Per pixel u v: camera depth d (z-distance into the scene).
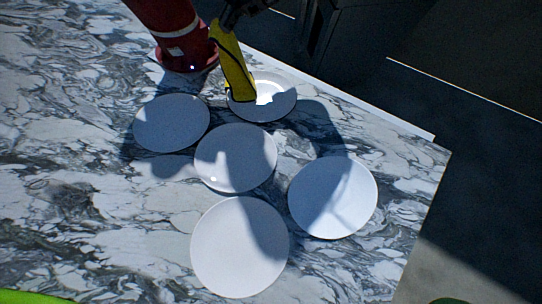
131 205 0.305
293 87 0.383
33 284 0.261
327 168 0.322
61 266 0.270
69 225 0.292
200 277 0.251
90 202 0.306
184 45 0.363
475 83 1.404
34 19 0.486
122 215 0.298
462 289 0.965
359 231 0.294
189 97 0.374
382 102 1.435
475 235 1.068
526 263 1.016
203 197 0.311
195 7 1.876
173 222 0.295
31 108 0.377
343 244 0.286
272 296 0.259
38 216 0.296
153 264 0.272
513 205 1.138
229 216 0.293
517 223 1.097
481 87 1.405
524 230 1.082
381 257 0.280
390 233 0.293
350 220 0.287
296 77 0.419
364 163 0.339
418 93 1.475
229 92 0.378
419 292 0.957
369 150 0.349
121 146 0.346
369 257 0.279
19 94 0.390
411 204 0.311
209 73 0.420
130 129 0.361
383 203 0.311
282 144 0.352
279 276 0.268
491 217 1.109
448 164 1.239
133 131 0.337
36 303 0.242
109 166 0.330
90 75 0.413
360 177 0.310
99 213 0.299
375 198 0.291
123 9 0.508
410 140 0.359
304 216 0.284
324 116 0.378
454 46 1.277
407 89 1.489
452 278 0.983
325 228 0.278
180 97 0.376
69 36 0.462
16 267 0.269
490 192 1.168
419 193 0.319
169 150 0.326
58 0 0.520
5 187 0.314
